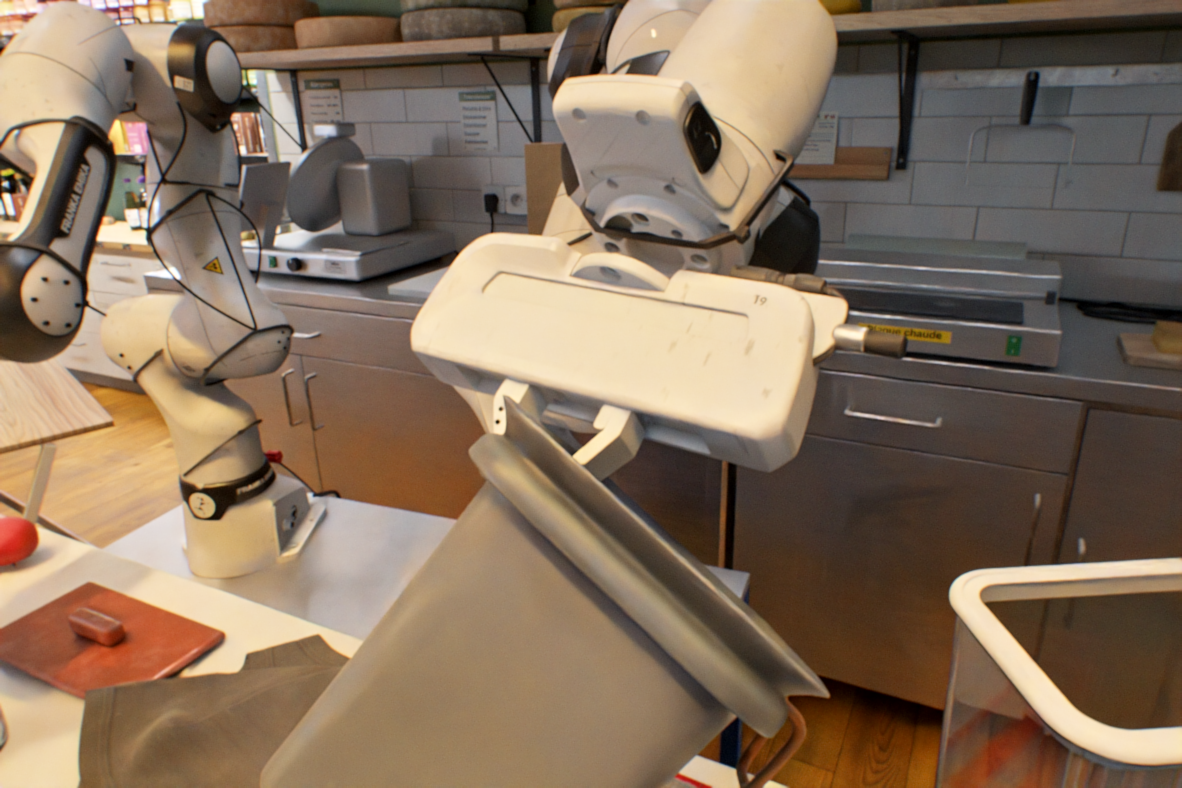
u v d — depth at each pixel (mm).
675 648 212
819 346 334
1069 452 1389
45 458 1613
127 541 1225
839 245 2028
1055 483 1416
